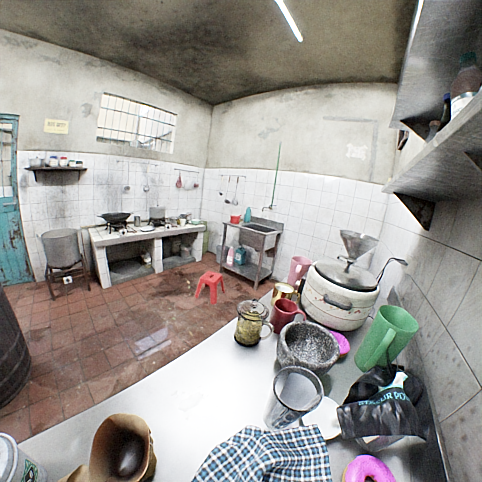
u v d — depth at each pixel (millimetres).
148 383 293
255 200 2568
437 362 220
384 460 130
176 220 2642
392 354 296
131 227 2115
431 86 241
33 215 1231
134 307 1524
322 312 528
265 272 2455
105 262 1637
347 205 1783
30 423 322
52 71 856
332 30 788
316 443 182
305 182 2058
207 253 3257
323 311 525
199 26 944
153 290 1872
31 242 1259
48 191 1315
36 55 658
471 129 78
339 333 477
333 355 324
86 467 98
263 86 1958
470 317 178
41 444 95
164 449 170
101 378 758
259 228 2487
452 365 173
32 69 699
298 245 2254
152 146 4397
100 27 740
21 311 922
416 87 277
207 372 355
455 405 117
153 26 882
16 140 880
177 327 1403
